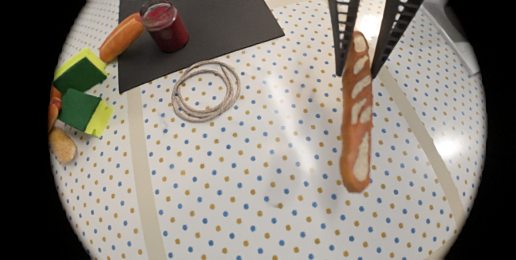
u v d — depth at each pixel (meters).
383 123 0.317
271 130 0.316
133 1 0.442
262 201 0.278
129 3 0.440
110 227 0.264
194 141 0.311
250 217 0.270
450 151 0.296
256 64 0.363
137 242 0.257
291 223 0.267
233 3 0.420
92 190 0.283
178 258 0.251
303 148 0.304
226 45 0.375
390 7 0.218
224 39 0.381
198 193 0.283
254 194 0.281
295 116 0.324
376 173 0.288
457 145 0.299
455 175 0.281
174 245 0.257
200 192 0.283
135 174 0.293
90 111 0.287
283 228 0.265
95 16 0.440
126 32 0.321
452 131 0.309
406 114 0.322
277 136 0.312
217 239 0.260
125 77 0.355
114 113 0.333
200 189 0.285
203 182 0.288
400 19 0.233
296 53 0.370
